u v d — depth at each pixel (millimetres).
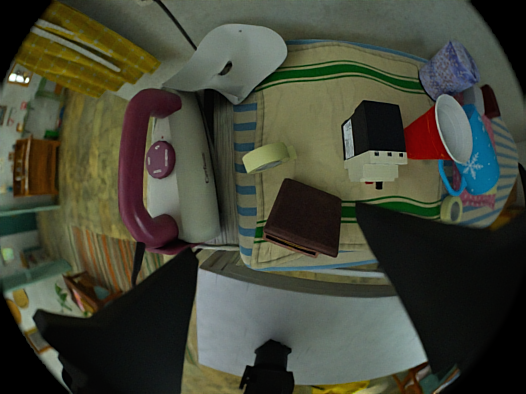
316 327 253
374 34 240
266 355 228
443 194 205
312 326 254
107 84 279
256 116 253
